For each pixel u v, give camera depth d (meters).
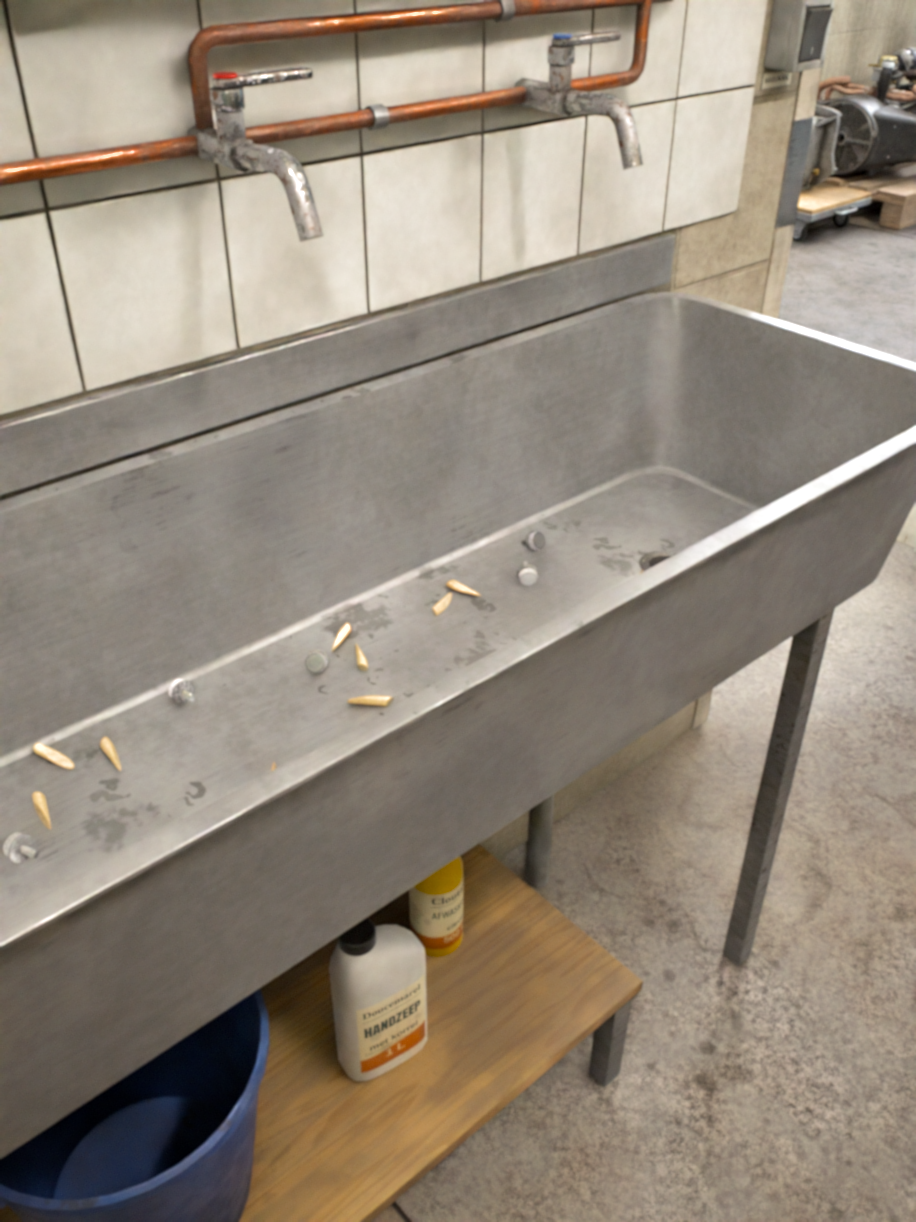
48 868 0.850
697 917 1.647
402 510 1.165
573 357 1.265
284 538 1.075
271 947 0.741
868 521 1.075
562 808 1.807
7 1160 1.030
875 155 4.787
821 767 1.923
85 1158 1.149
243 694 1.029
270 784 0.623
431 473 1.176
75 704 0.980
